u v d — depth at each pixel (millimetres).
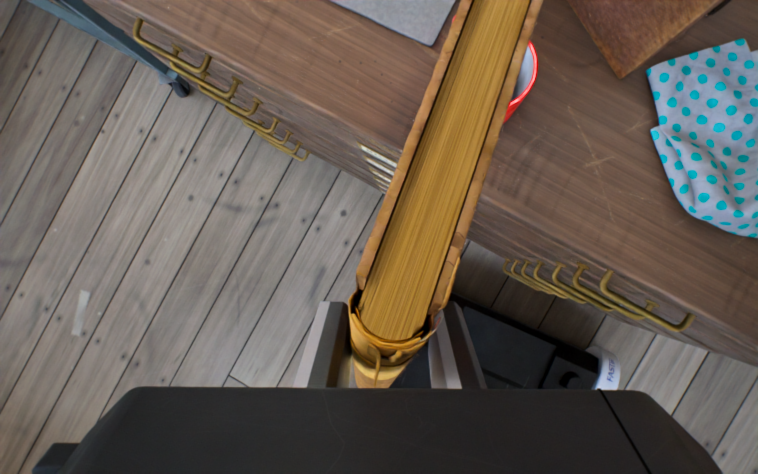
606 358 1266
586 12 537
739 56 541
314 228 1493
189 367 1521
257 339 1505
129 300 1539
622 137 553
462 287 1454
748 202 505
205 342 1518
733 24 544
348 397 88
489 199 565
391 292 104
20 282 1570
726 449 1389
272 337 1501
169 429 82
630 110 552
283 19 586
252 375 1505
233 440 80
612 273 634
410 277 105
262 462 75
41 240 1567
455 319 139
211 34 594
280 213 1502
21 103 1576
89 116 1556
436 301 101
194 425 83
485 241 1173
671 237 547
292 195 1500
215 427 82
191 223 1525
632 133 552
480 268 1451
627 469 73
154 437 81
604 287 637
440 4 565
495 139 113
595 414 83
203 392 90
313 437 80
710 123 537
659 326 969
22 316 1568
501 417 83
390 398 88
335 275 1486
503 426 81
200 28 595
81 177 1556
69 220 1558
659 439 78
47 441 1557
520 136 562
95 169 1553
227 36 592
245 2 590
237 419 84
